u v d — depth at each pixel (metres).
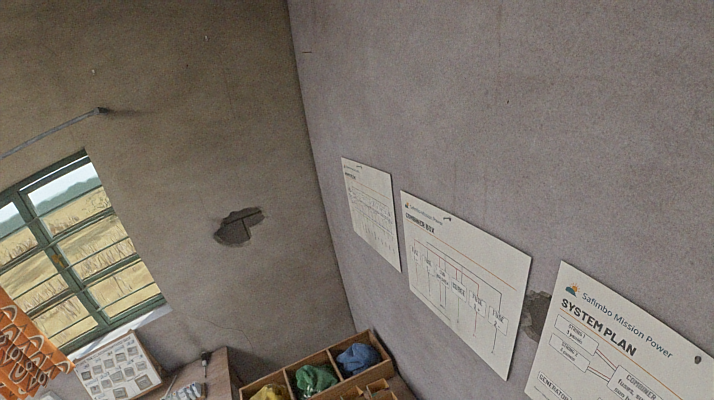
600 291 0.327
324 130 0.948
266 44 0.820
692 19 0.125
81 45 0.422
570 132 0.271
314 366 1.389
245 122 0.969
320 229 1.480
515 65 0.276
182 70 0.700
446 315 0.711
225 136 0.953
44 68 0.377
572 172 0.293
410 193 0.622
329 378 1.266
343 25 0.525
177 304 1.200
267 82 0.919
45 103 0.439
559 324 0.409
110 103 0.600
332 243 1.570
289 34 0.840
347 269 1.491
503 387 0.630
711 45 0.126
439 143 0.463
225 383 1.291
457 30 0.308
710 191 0.185
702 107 0.158
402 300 0.954
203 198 1.039
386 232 0.820
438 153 0.478
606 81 0.210
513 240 0.426
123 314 1.123
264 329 1.601
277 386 1.259
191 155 0.910
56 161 0.595
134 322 1.144
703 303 0.228
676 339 0.262
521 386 0.567
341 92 0.695
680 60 0.151
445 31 0.324
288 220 1.348
